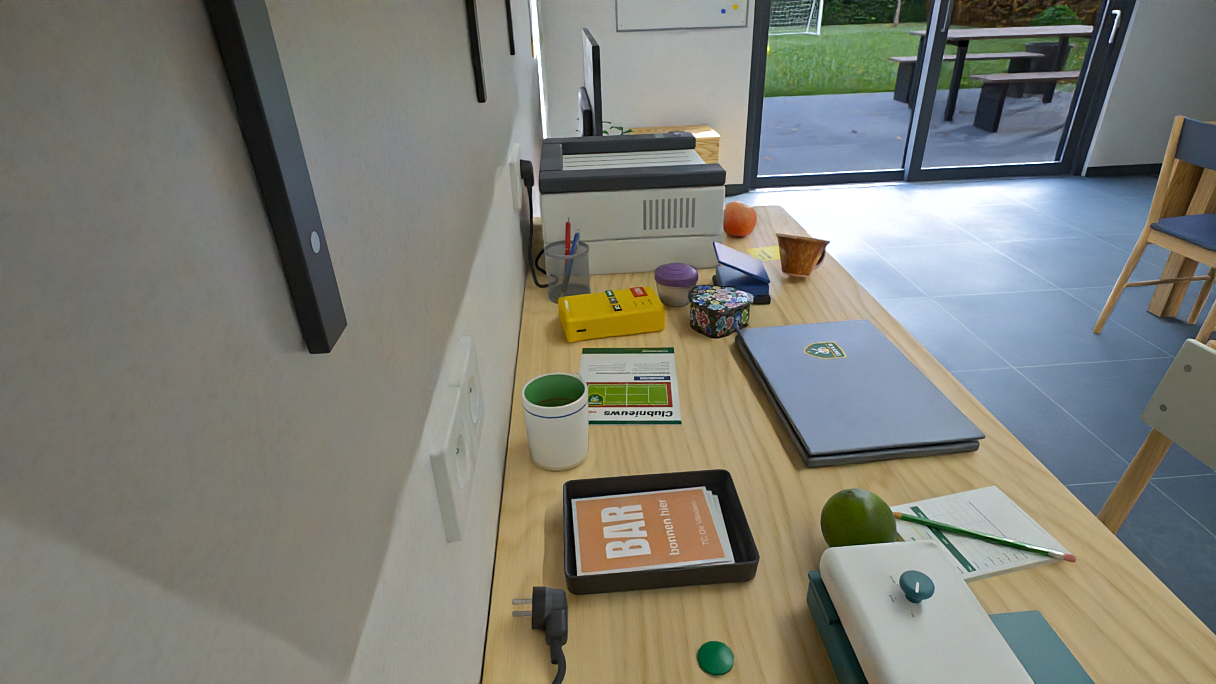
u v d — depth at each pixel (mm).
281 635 214
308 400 247
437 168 515
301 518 234
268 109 206
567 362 1023
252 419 204
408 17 448
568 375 806
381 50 376
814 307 1169
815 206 4081
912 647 487
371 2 362
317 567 245
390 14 401
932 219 3803
